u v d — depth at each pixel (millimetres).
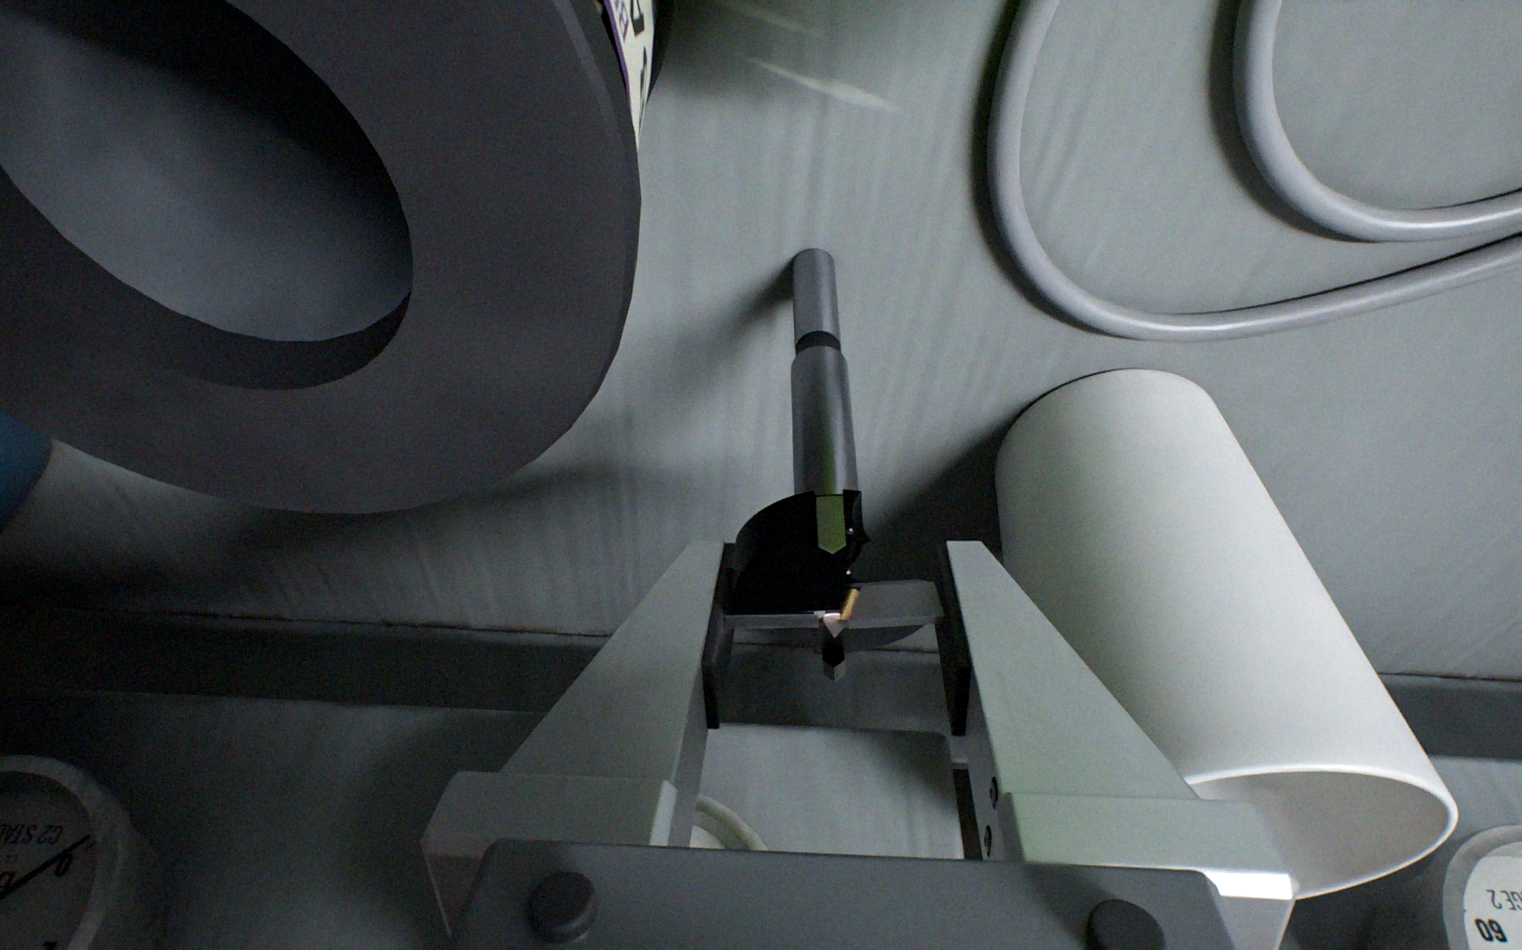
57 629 296
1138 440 195
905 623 137
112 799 187
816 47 158
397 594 291
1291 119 166
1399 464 235
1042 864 79
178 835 214
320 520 263
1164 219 182
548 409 114
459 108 85
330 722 234
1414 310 198
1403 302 189
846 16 154
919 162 174
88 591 294
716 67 161
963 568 143
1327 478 239
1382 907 213
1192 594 166
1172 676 158
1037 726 111
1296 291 195
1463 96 162
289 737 231
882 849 221
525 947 75
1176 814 94
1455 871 191
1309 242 185
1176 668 158
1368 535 257
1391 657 306
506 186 91
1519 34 155
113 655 291
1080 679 118
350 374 110
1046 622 129
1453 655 304
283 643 297
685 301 201
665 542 267
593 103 84
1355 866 180
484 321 104
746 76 162
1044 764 105
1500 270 182
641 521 260
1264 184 176
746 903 78
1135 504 184
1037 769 104
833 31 156
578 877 79
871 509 253
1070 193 178
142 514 263
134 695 236
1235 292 195
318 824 218
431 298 101
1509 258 181
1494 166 172
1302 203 172
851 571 276
